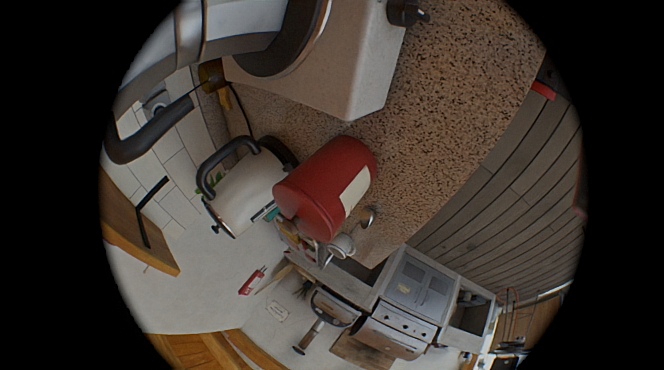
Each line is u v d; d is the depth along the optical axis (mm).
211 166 262
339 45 109
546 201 656
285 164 350
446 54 119
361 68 118
